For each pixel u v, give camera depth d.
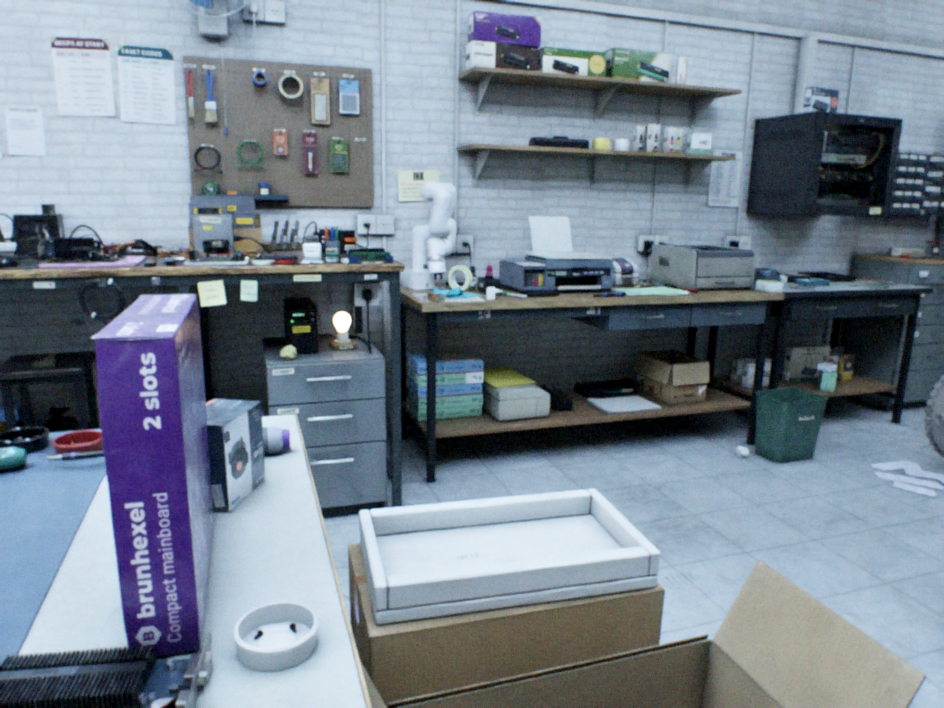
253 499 0.861
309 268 2.235
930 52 3.916
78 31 2.625
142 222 2.849
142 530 0.528
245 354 3.102
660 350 3.585
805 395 3.235
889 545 2.362
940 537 2.421
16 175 2.667
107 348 0.495
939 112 4.063
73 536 0.752
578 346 3.633
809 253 3.982
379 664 1.015
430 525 1.270
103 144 2.740
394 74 3.035
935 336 3.890
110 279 2.040
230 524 0.794
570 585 1.093
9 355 2.799
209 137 2.838
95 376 2.922
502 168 3.287
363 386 2.413
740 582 2.121
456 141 3.178
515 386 3.043
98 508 0.826
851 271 4.114
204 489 0.682
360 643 1.129
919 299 3.563
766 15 3.550
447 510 1.271
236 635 0.556
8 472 0.921
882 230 4.121
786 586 0.946
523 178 3.331
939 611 1.970
